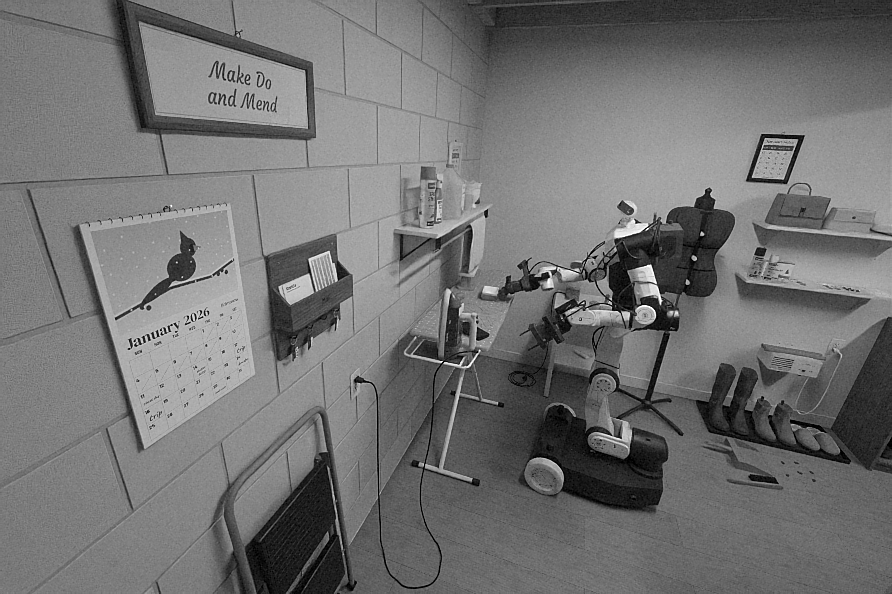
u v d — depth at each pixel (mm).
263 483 1100
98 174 602
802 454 2432
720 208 2484
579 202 2742
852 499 2122
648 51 2341
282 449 1158
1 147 497
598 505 2002
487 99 2716
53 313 576
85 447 647
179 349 770
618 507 1997
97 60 577
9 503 563
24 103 510
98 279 616
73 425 625
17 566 584
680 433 2541
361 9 1177
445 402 2740
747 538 1869
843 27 2045
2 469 549
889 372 2299
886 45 2017
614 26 2354
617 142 2548
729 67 2245
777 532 1908
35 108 521
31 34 506
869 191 2225
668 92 2375
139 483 747
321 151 1106
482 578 1633
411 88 1588
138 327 687
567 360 2785
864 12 1883
